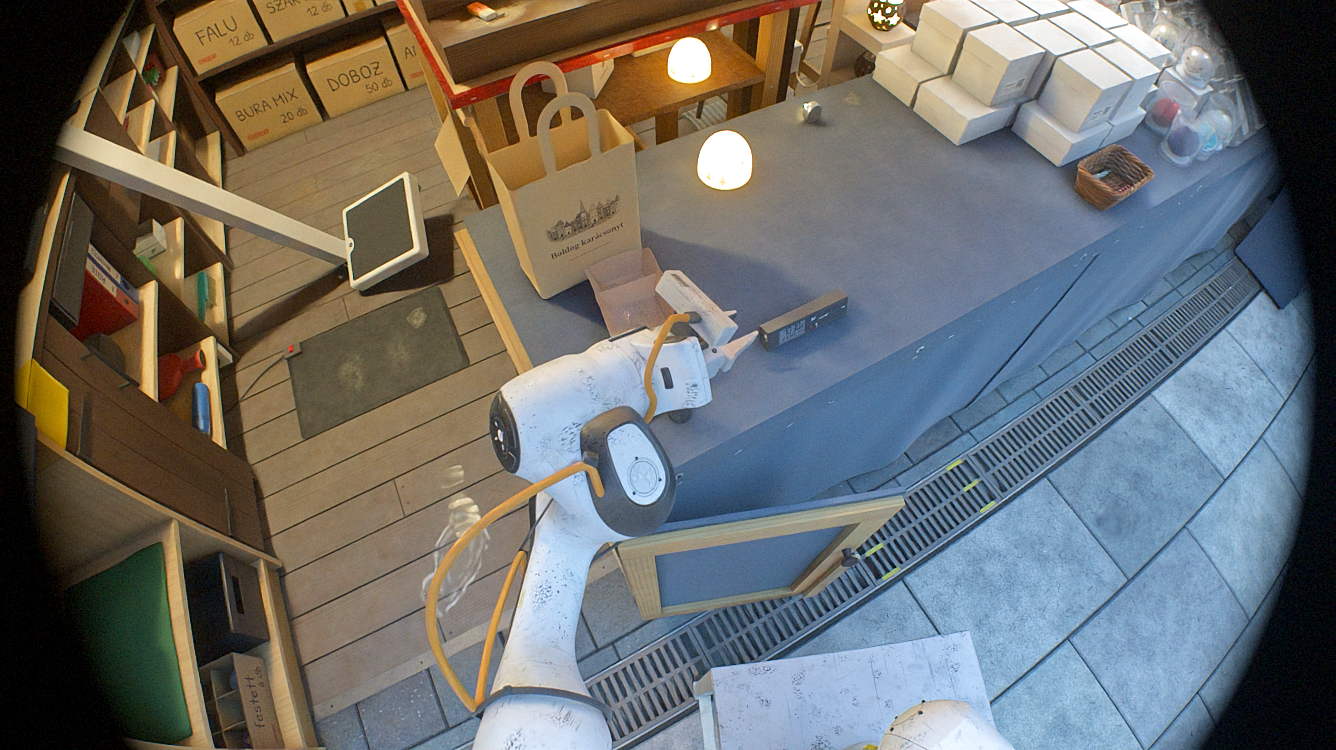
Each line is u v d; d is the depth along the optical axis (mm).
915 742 395
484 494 1671
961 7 1074
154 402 1284
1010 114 1092
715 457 803
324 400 1834
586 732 399
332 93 2582
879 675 741
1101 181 1034
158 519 1130
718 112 2591
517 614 511
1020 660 1402
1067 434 1738
